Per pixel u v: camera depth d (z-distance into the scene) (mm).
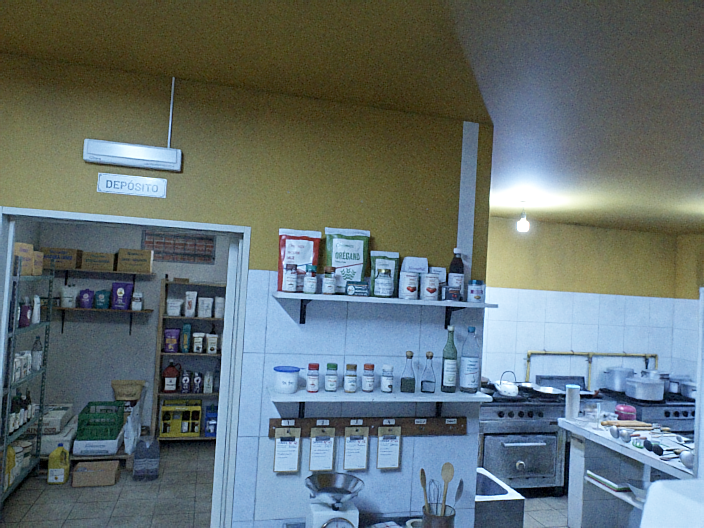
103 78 2016
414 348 2314
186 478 4843
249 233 2142
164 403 5902
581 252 5757
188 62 1915
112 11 1567
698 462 830
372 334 2266
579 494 4200
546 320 5626
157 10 1545
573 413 4364
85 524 3869
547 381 5514
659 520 614
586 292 5765
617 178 3373
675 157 2797
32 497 4262
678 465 3366
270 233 2167
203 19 1583
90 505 4181
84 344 5765
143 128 2049
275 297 2163
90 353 5778
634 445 3689
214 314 5904
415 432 2289
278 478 2154
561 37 1563
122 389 5502
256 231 2153
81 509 4103
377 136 2291
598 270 5808
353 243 2173
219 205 2118
